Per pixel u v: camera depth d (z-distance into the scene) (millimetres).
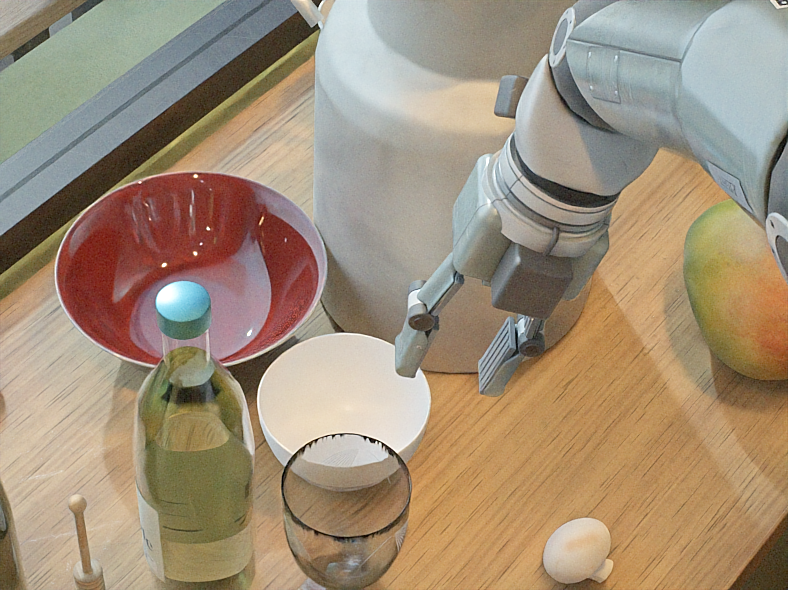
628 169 877
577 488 1287
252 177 1487
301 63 1587
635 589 1230
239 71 1544
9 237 1387
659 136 716
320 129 1268
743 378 1362
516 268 893
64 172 1426
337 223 1297
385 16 1182
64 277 1303
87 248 1338
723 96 624
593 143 870
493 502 1276
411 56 1182
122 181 1478
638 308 1406
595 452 1309
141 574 1222
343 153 1240
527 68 1178
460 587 1226
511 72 1176
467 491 1281
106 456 1288
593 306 1406
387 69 1192
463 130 1176
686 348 1380
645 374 1361
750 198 612
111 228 1357
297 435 1289
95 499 1263
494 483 1287
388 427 1295
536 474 1294
